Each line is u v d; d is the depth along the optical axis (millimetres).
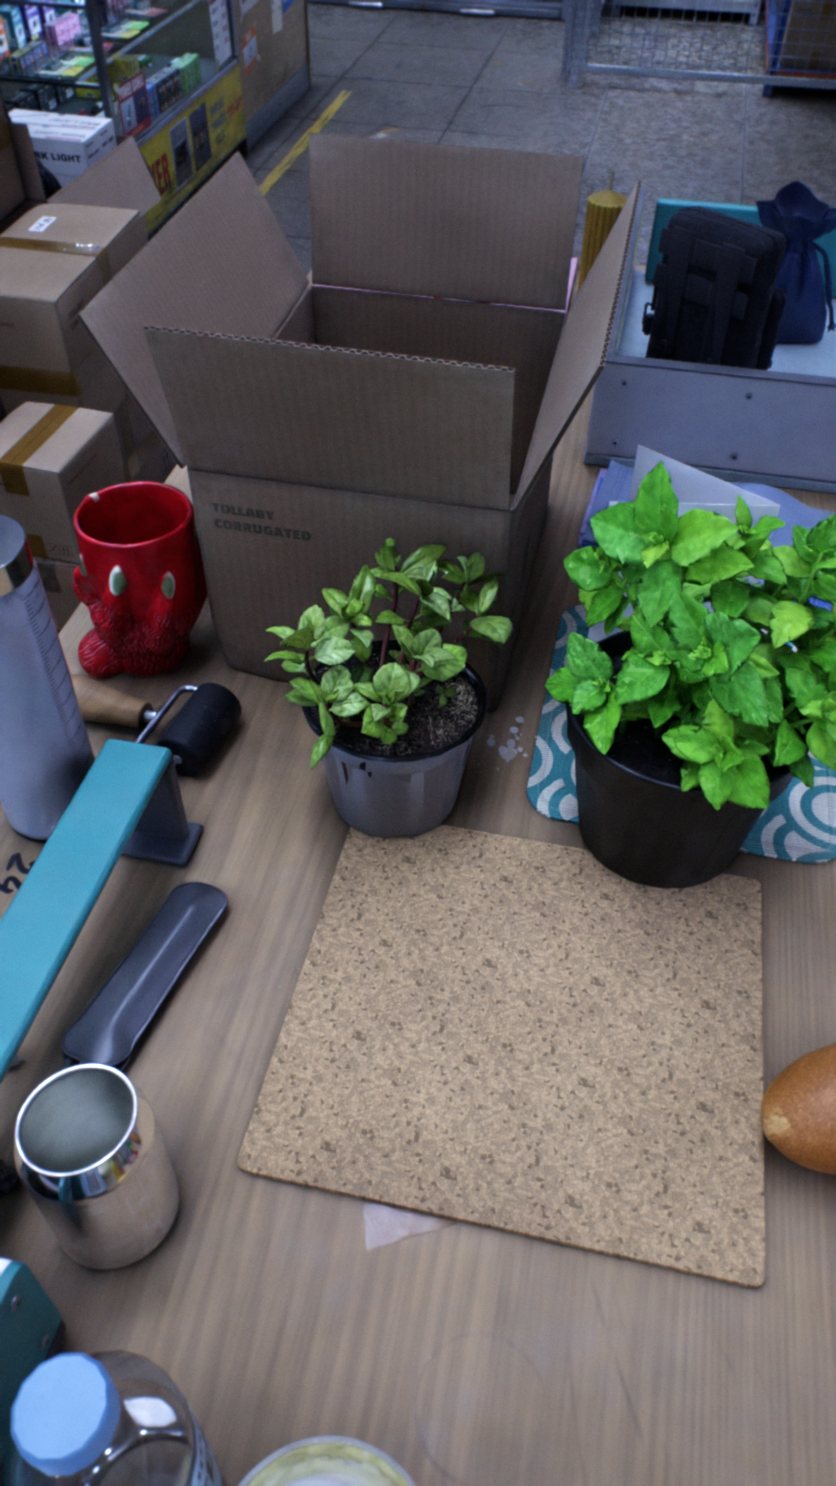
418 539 771
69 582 2077
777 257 1082
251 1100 647
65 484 1935
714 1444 529
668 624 641
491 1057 663
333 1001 689
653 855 722
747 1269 580
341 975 702
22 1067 660
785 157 4307
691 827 688
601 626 855
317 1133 629
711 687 611
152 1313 566
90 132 2531
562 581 1004
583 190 4042
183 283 814
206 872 764
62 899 634
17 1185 611
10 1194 608
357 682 709
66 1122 577
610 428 1110
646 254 3641
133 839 775
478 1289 576
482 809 808
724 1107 643
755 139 4453
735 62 5215
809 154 4332
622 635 755
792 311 1274
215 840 785
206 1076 657
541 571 1014
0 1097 647
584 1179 612
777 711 610
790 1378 549
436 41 5421
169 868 766
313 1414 535
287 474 754
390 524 767
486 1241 593
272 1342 557
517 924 731
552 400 791
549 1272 582
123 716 841
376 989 695
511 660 926
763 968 715
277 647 875
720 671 579
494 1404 539
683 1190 609
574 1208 601
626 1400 541
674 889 753
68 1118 576
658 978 704
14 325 2031
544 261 935
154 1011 674
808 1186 616
